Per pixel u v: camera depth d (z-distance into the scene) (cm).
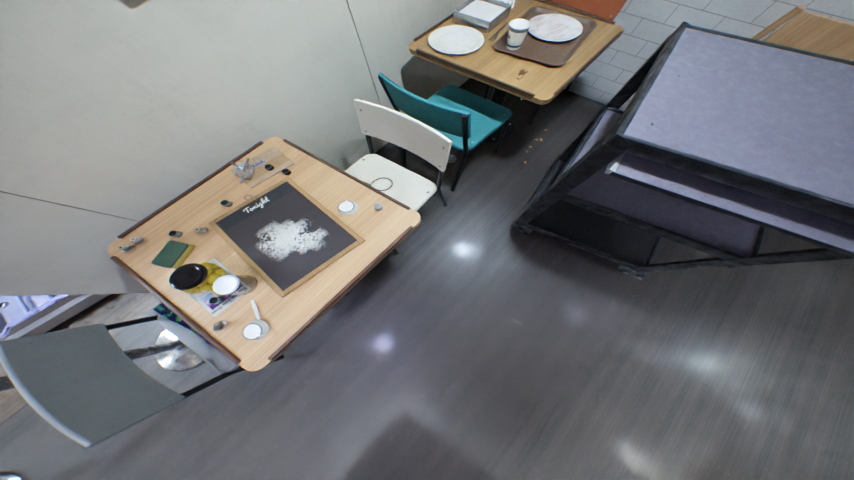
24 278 83.8
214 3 71.9
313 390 129.9
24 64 56.7
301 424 124.5
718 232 90.8
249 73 90.5
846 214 55.4
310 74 107.5
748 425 121.4
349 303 145.8
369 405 127.0
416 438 121.7
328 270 81.3
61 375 71.2
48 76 60.1
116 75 67.8
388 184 123.9
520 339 137.2
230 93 90.5
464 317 141.9
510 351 135.1
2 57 54.2
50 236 81.2
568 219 142.9
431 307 144.2
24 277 83.7
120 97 71.2
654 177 67.4
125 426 65.9
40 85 60.1
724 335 136.2
